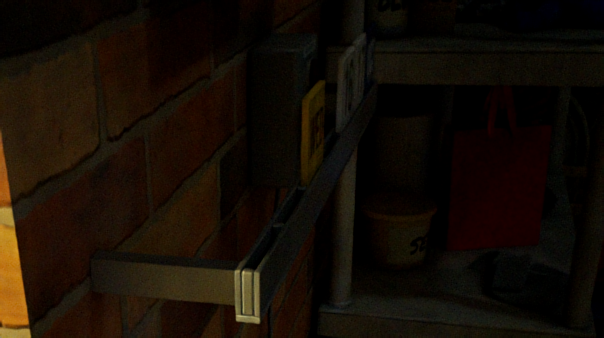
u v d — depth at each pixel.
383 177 1.670
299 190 0.647
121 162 0.603
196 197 0.780
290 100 0.897
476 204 1.620
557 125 1.991
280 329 1.229
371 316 1.432
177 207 0.731
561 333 1.339
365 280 1.550
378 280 1.547
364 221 1.590
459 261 1.604
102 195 0.578
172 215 0.721
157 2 0.636
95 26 0.540
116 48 0.574
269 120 0.914
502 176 1.602
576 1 1.280
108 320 0.612
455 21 1.413
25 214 0.480
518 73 1.190
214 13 0.772
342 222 1.387
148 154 0.652
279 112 0.907
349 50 0.794
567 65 1.166
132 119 0.614
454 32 1.322
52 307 0.524
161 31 0.650
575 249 1.298
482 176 1.600
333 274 1.436
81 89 0.530
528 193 1.616
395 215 1.519
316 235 1.443
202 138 0.778
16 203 0.469
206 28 0.754
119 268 0.564
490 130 1.564
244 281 0.513
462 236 1.643
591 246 1.277
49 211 0.507
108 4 0.554
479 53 1.195
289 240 0.582
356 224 1.807
